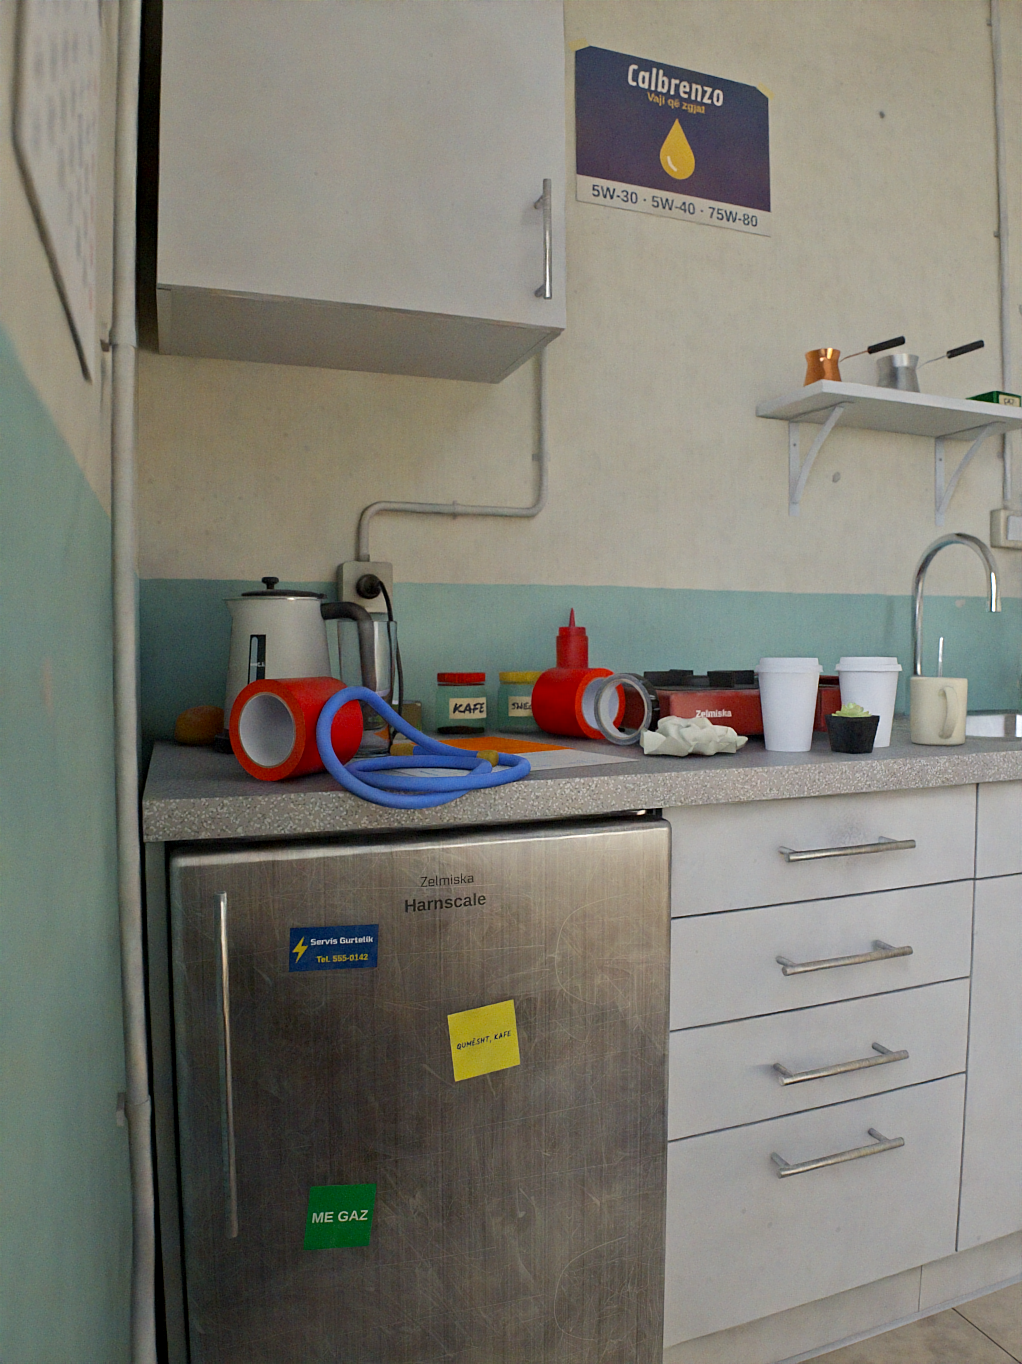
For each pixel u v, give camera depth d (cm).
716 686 143.5
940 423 180.9
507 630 162.2
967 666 198.5
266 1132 91.2
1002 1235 132.3
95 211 55.9
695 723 126.8
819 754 121.6
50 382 39.5
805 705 124.2
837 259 183.8
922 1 190.2
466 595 159.5
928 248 191.9
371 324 129.2
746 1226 116.1
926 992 124.9
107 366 73.8
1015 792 129.4
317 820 92.0
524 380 161.8
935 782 119.0
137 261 131.1
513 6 127.5
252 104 116.0
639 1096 105.5
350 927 93.4
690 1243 113.3
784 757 118.7
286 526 148.8
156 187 140.2
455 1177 98.1
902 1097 124.2
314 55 118.4
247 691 100.3
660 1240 107.2
